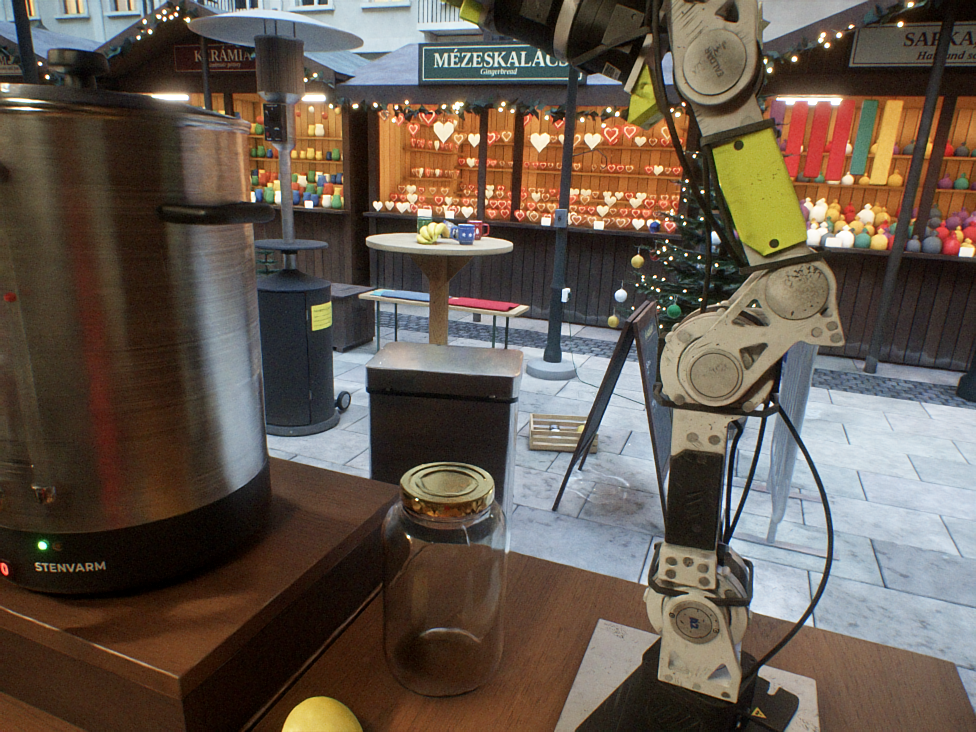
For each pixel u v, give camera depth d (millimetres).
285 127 3244
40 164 453
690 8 397
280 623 601
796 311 419
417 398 1886
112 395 513
